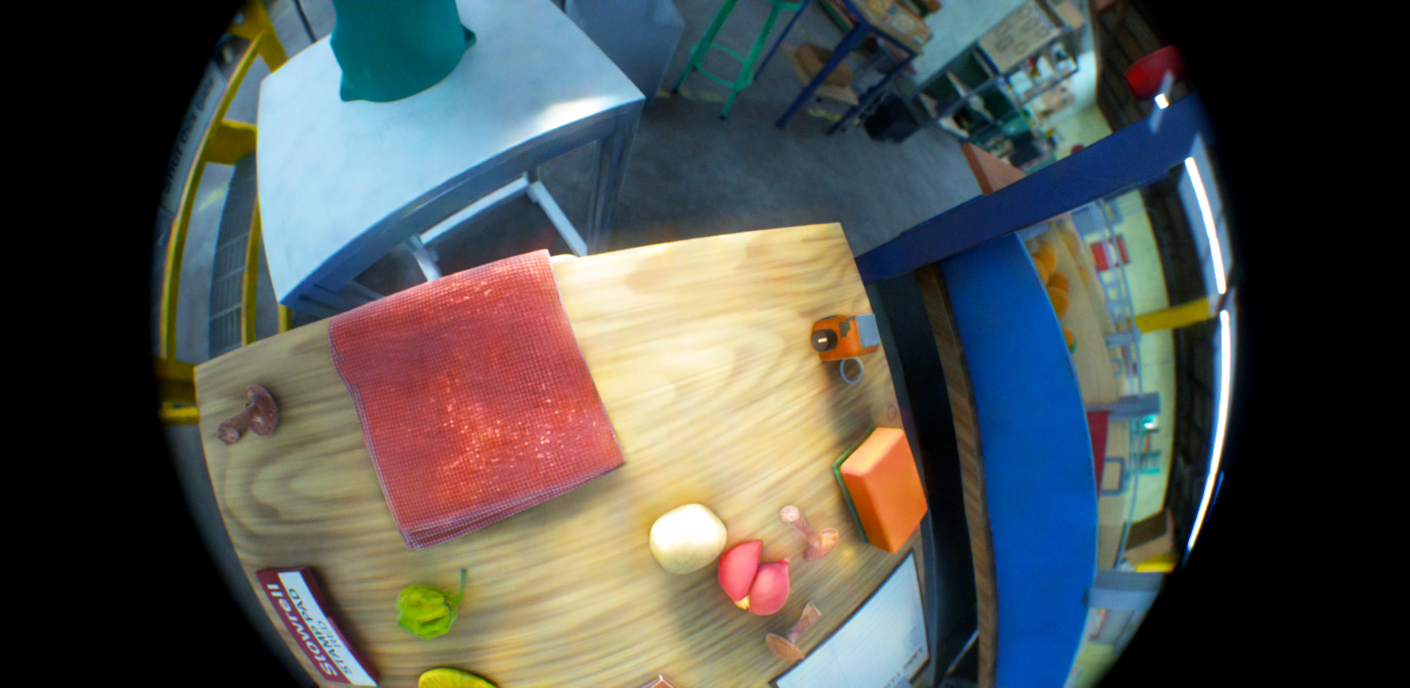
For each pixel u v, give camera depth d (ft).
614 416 0.653
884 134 6.402
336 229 0.596
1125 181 0.310
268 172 0.474
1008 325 0.815
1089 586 0.389
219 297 0.848
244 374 0.303
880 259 1.064
